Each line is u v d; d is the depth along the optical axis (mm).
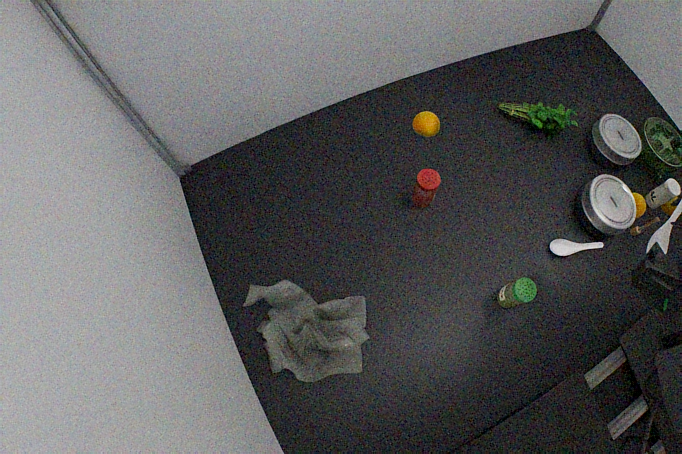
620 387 693
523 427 648
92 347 290
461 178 874
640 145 814
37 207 282
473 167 883
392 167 885
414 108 945
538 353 732
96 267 358
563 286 779
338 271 803
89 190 403
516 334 748
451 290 784
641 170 882
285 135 922
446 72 989
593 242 813
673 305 377
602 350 725
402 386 720
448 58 975
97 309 327
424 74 986
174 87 656
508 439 641
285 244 825
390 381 724
